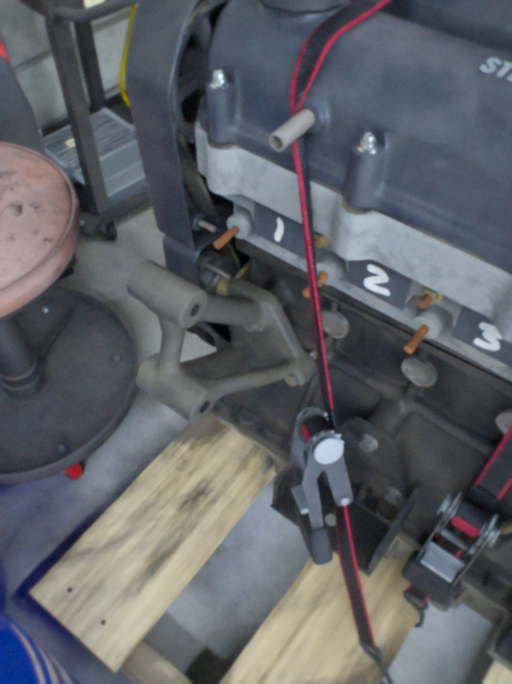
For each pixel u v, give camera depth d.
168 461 0.954
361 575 0.852
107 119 1.463
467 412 0.624
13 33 1.475
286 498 0.713
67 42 1.027
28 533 1.015
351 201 0.445
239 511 0.906
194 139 0.570
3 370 1.012
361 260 0.529
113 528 0.891
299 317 0.697
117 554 0.868
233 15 0.457
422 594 0.777
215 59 0.468
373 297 0.550
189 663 0.901
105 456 1.098
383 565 0.860
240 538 1.011
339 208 0.457
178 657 0.906
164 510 0.907
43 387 1.072
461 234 0.419
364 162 0.417
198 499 0.917
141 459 1.094
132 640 0.802
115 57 1.739
